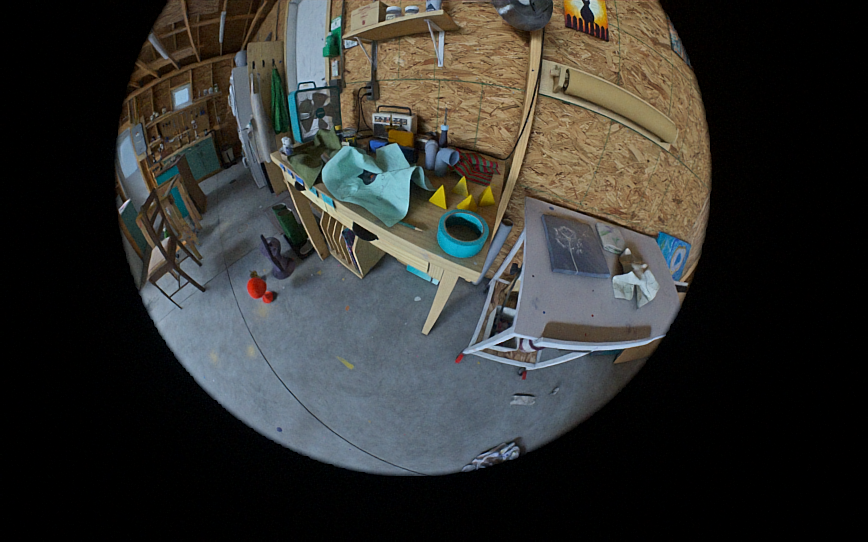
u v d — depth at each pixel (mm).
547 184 631
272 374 287
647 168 274
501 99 614
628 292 150
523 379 333
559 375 270
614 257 283
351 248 912
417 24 541
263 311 633
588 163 485
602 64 299
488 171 572
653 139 216
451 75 681
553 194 627
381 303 898
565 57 390
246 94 1386
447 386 425
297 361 437
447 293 390
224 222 1210
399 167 511
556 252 362
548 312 232
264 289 672
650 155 250
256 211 1496
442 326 765
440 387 423
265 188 1931
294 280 928
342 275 1051
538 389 254
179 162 831
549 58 432
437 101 770
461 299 924
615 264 259
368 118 1041
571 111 465
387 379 465
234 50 2009
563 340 150
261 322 558
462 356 550
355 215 384
